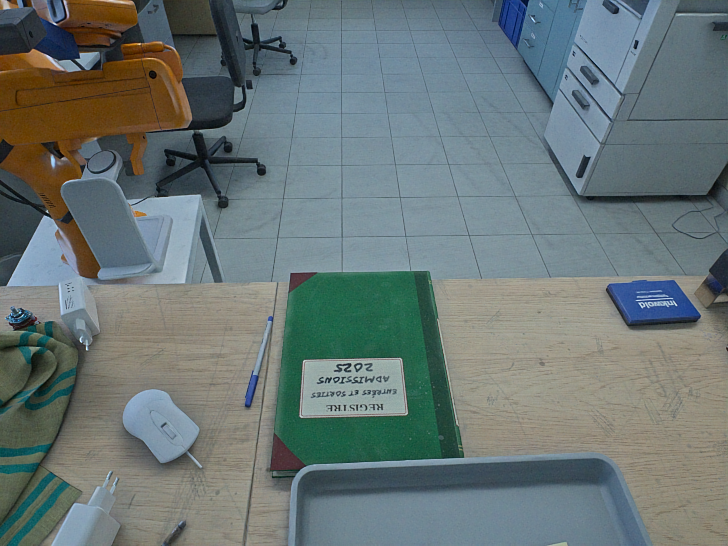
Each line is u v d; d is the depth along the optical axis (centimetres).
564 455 53.5
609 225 229.3
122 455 56.0
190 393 61.8
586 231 225.9
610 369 65.0
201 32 396.4
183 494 53.0
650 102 201.3
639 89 197.0
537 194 246.5
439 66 360.6
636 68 190.6
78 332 64.1
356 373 61.7
